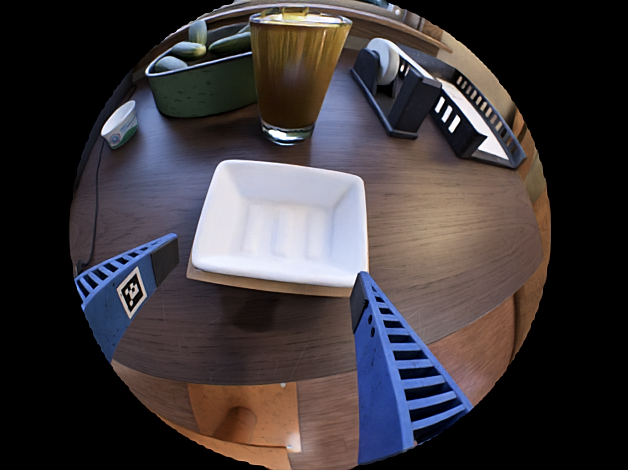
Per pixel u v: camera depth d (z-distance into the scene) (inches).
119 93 9.64
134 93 11.35
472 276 8.13
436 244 8.52
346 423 26.78
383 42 9.20
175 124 9.65
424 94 8.15
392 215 8.79
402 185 9.52
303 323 6.77
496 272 8.39
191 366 5.61
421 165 10.30
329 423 26.65
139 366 5.02
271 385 28.51
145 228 7.25
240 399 26.66
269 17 4.77
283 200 7.34
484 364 31.76
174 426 7.66
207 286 6.82
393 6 11.22
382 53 9.80
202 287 6.78
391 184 9.44
